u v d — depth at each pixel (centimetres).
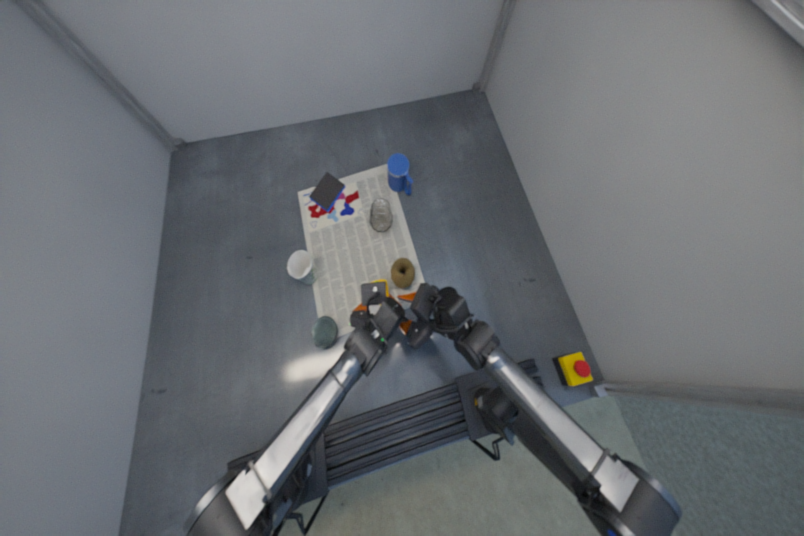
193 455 73.4
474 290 90.4
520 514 131.0
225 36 82.4
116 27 75.5
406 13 89.7
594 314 81.4
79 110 75.0
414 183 104.3
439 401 76.1
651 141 59.0
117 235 78.8
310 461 69.0
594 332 82.6
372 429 76.1
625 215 67.0
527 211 101.3
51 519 57.1
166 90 90.8
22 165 61.2
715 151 49.7
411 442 72.7
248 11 78.8
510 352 84.0
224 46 84.4
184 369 80.3
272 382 79.5
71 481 60.8
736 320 51.1
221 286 88.8
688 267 56.4
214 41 82.7
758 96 44.3
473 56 109.2
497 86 111.4
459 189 103.9
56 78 71.2
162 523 68.9
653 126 58.2
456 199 102.3
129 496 70.6
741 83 45.7
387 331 54.7
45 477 57.0
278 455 37.2
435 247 95.3
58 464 59.1
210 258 91.9
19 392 55.1
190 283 88.9
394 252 94.2
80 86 76.6
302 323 85.3
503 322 87.0
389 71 104.6
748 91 45.1
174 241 93.7
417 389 79.7
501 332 86.0
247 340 83.3
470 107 118.4
